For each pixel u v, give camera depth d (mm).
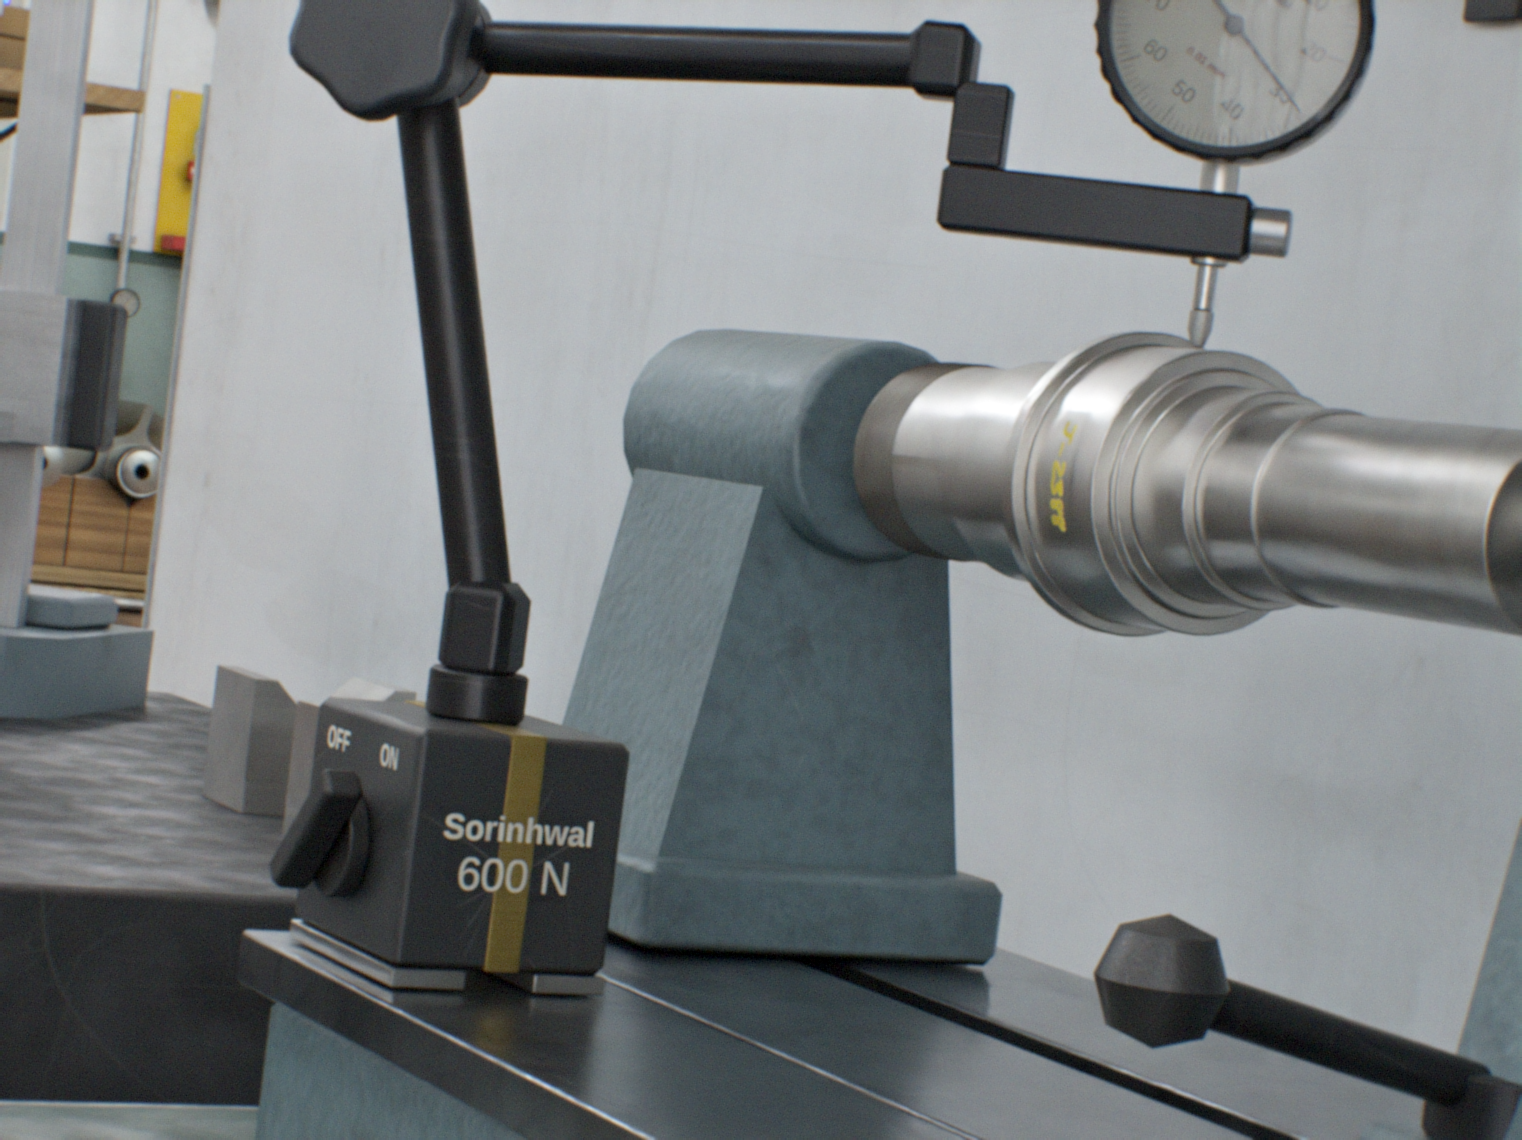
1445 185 1043
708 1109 695
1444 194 1043
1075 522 774
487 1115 723
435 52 786
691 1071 733
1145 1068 807
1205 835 1116
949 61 795
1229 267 1130
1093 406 776
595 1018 783
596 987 809
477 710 811
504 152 1613
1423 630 1034
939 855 934
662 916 885
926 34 796
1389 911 1037
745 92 1419
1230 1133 739
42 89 1580
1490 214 1025
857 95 1342
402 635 1666
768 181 1397
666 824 897
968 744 1238
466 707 811
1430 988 1018
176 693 1919
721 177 1431
